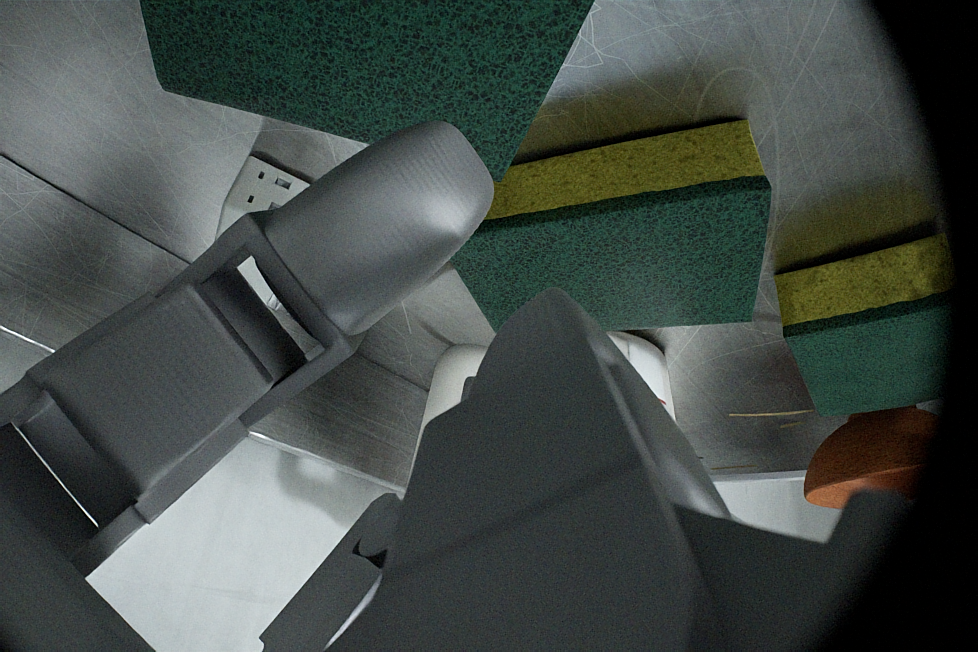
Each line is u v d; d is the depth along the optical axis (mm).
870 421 253
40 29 152
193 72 119
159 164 208
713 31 115
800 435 333
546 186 155
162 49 114
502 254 163
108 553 58
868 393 193
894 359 166
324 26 103
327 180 68
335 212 66
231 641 264
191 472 64
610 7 117
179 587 253
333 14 100
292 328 321
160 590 246
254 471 303
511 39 99
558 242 152
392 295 70
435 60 106
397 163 66
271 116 128
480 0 93
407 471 360
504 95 110
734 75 124
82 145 206
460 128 120
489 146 124
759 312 214
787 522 898
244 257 80
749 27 111
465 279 179
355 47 106
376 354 350
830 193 148
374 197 66
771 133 136
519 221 151
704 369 273
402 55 106
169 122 184
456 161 68
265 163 191
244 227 69
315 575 87
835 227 160
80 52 160
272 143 184
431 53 105
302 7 100
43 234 230
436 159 67
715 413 325
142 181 222
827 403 210
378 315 73
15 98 185
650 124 144
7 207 220
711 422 341
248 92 122
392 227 66
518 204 155
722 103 132
